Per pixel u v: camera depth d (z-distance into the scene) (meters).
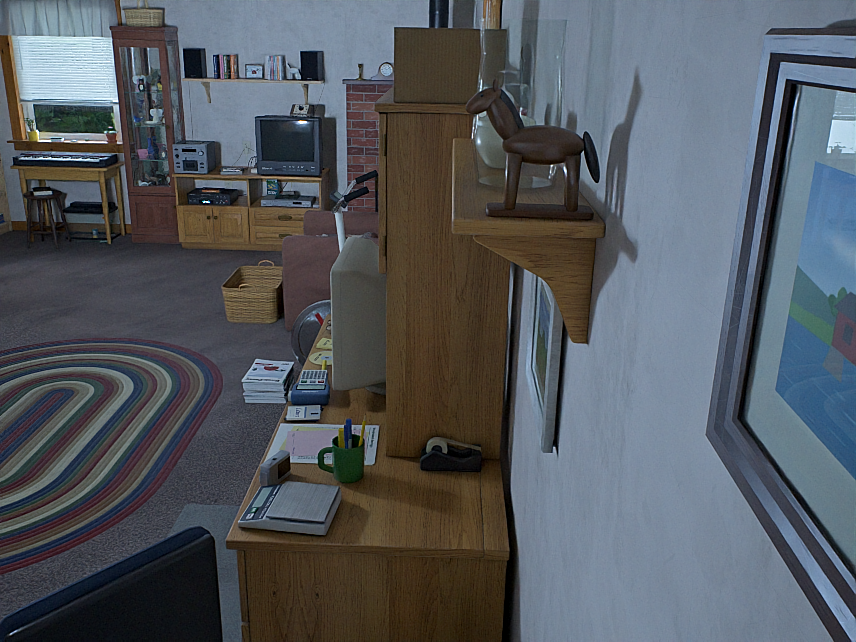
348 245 2.523
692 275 0.574
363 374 2.372
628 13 0.811
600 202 0.931
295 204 6.745
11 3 6.695
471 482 2.013
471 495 1.956
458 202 0.980
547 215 0.902
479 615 1.823
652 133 0.700
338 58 6.827
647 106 0.721
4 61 6.909
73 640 1.332
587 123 1.036
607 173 0.894
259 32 6.779
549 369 1.176
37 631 1.279
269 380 4.084
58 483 3.343
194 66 6.694
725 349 0.433
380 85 6.831
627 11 0.816
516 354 1.958
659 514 0.641
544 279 0.965
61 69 6.952
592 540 0.918
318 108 6.970
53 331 5.002
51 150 7.153
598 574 0.878
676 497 0.597
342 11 6.702
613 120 0.870
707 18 0.557
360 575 1.798
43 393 4.151
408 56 1.803
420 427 2.095
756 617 0.441
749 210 0.407
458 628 1.837
